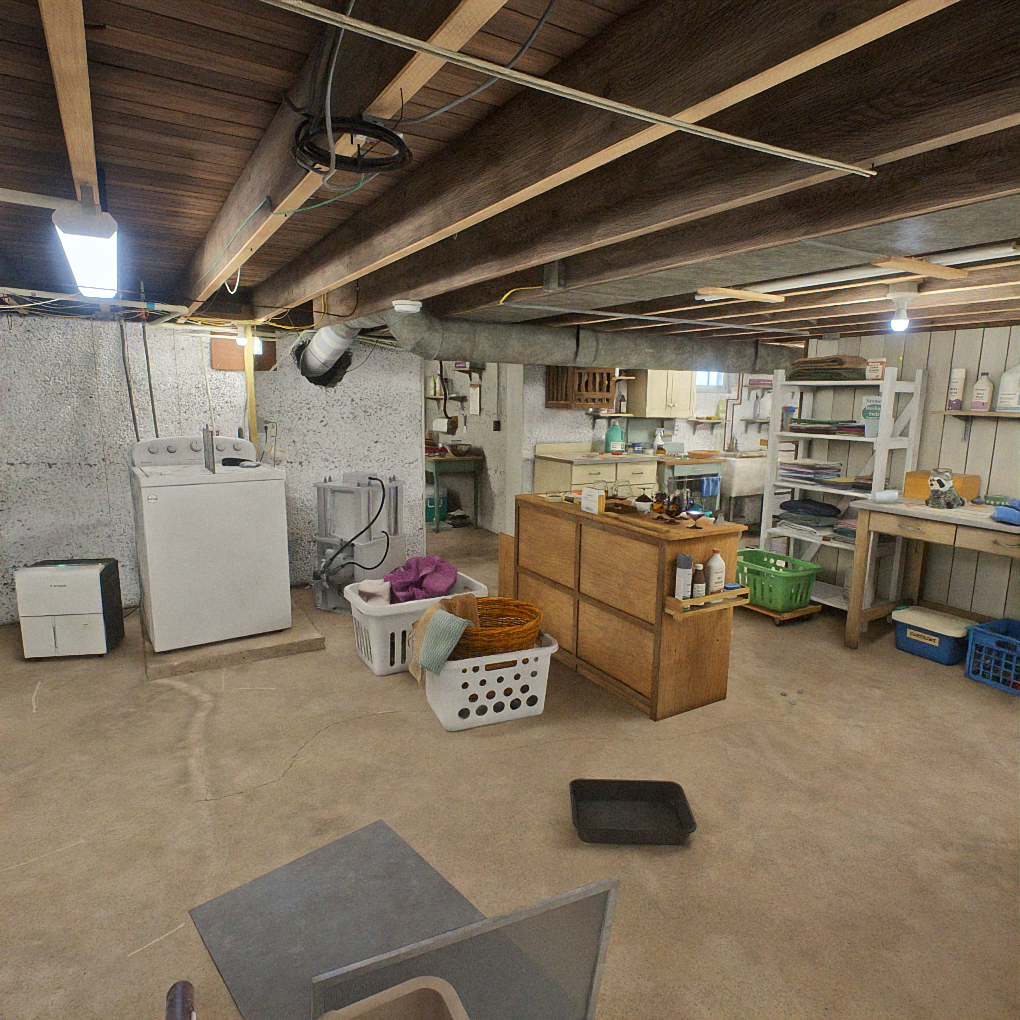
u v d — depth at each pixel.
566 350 3.918
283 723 2.843
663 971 1.643
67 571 3.383
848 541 4.150
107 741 2.677
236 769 2.493
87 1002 1.538
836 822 2.231
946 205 1.431
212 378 4.336
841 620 4.268
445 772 2.492
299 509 4.772
